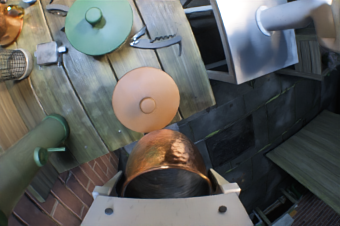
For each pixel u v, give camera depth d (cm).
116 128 34.5
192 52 32.9
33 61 25.5
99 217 8.2
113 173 89.0
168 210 9.2
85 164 63.3
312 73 88.0
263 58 51.3
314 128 157.0
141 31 28.1
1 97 22.3
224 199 9.8
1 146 18.9
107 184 13.0
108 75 30.7
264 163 176.4
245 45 48.1
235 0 42.3
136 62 31.2
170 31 30.5
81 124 32.4
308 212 171.5
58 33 25.3
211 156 148.1
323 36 24.6
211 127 137.5
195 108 37.1
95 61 29.2
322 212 150.7
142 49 30.6
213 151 146.9
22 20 21.2
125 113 25.5
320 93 172.8
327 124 148.5
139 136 36.3
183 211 9.1
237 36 46.5
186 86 35.0
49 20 23.7
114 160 102.1
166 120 27.6
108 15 20.0
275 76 138.4
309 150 131.7
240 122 144.4
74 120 31.7
